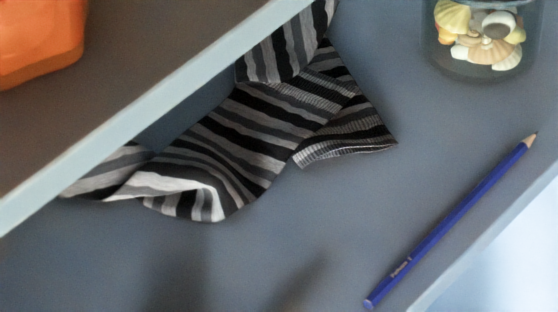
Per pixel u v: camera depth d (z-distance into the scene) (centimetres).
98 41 56.1
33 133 52.3
